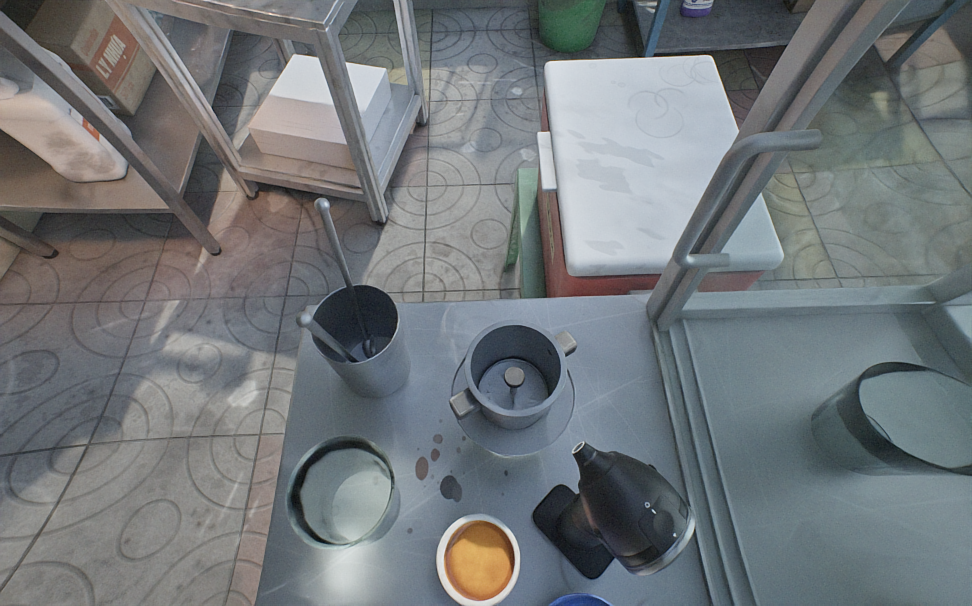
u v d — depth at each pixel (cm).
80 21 143.5
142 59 159.5
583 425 47.0
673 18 186.2
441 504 43.9
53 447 131.5
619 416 47.4
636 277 72.0
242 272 155.2
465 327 51.9
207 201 168.5
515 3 216.1
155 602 115.2
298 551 42.3
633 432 46.6
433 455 45.8
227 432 131.9
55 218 165.2
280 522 43.4
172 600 115.2
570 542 39.9
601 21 211.3
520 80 194.9
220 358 141.8
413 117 169.1
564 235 72.5
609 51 202.2
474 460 45.6
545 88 88.2
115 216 165.8
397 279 153.3
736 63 197.4
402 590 40.9
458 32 209.2
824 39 25.7
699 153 78.2
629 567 26.7
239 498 124.3
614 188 75.1
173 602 115.0
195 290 152.4
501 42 205.8
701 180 75.6
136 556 119.4
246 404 135.4
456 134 181.9
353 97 123.8
